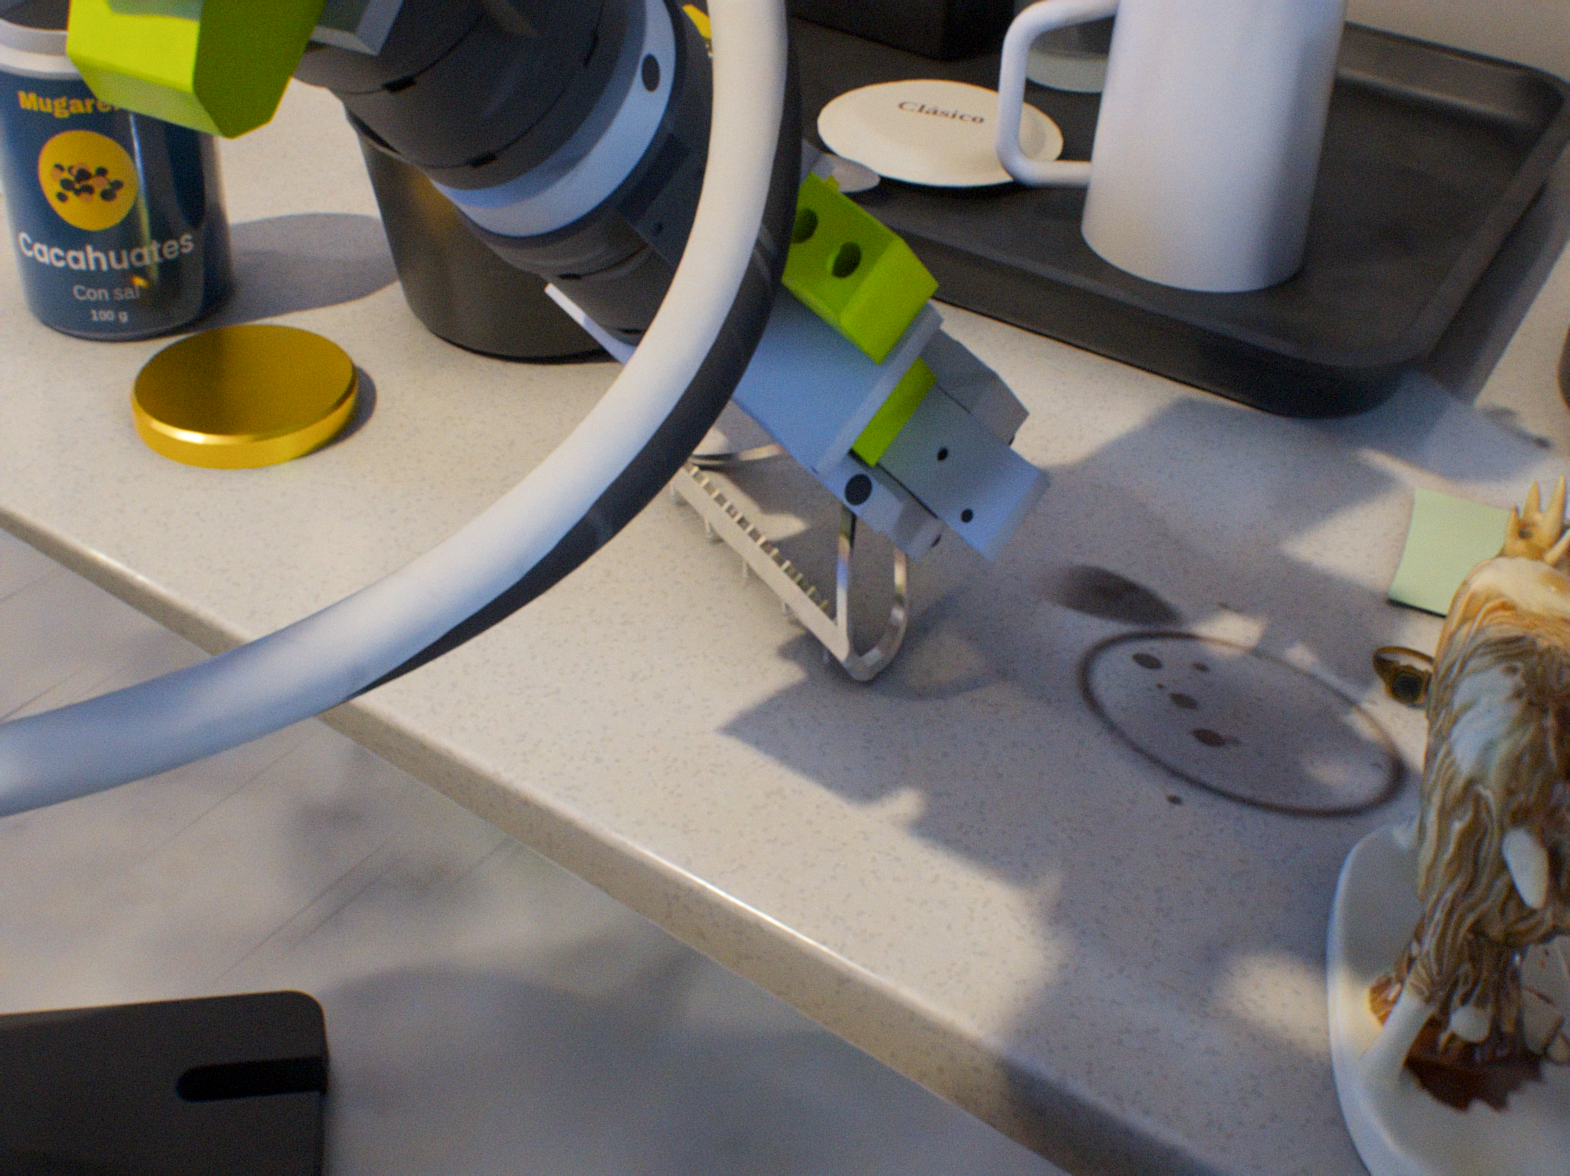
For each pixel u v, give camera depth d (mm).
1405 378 580
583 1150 342
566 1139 343
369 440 537
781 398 398
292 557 490
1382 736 452
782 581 468
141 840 400
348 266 622
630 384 147
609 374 573
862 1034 392
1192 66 592
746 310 149
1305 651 478
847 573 447
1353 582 503
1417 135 743
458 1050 359
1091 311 584
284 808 410
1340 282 635
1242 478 542
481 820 409
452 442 538
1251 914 402
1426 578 501
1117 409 571
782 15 159
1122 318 579
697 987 374
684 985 374
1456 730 335
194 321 587
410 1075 353
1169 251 622
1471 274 597
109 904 385
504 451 536
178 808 408
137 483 514
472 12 326
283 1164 324
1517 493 543
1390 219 678
